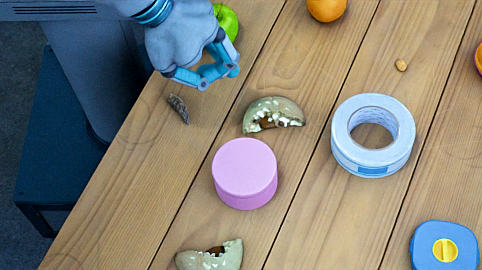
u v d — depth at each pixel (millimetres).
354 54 1257
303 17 1304
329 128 1188
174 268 1087
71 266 1100
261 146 1115
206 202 1137
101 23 1378
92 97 1572
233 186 1085
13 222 2023
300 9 1314
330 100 1214
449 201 1111
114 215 1137
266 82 1241
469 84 1211
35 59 2298
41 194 1723
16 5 1259
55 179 1740
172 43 986
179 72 1036
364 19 1293
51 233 1897
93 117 1665
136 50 1556
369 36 1274
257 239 1101
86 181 1732
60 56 1465
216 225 1117
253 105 1194
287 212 1121
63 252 1112
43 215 1800
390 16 1292
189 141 1194
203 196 1143
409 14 1291
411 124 1126
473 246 1054
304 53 1265
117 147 1197
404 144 1110
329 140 1177
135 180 1165
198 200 1140
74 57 1441
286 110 1175
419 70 1232
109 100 1583
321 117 1199
